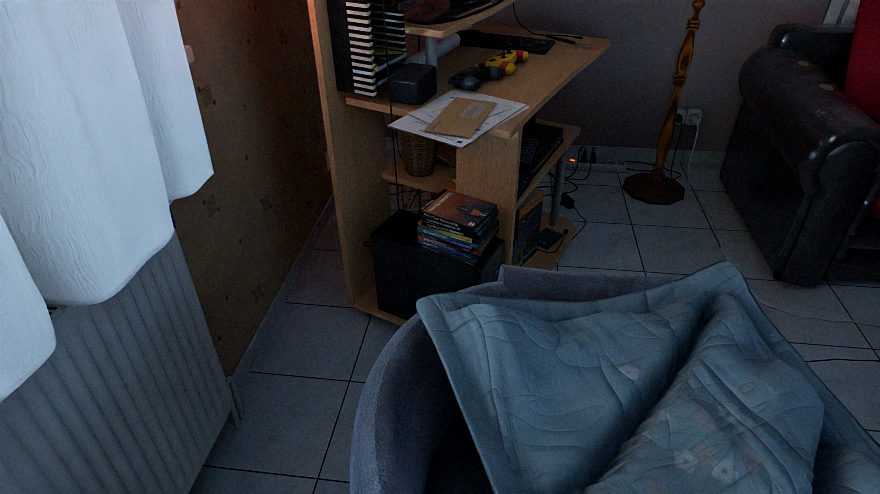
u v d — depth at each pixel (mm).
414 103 1413
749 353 843
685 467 689
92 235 785
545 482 671
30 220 731
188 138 1043
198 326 1257
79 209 758
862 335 1818
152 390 1097
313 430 1550
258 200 1723
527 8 2476
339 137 1537
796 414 746
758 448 692
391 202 2525
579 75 2615
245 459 1480
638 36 2484
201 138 1096
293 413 1597
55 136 700
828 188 1743
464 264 1530
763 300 1961
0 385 683
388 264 1686
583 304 949
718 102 2604
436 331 766
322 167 2308
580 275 1097
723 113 2630
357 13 1316
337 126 1515
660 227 2336
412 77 1400
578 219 2393
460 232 1492
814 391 776
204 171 1116
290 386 1677
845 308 1922
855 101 2040
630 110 2679
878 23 1967
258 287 1764
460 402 703
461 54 1779
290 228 2001
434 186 1694
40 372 824
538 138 1836
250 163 1653
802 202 1835
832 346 1780
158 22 915
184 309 1191
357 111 1576
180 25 1262
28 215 727
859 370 1699
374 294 1898
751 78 2141
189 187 1068
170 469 1184
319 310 1948
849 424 799
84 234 775
